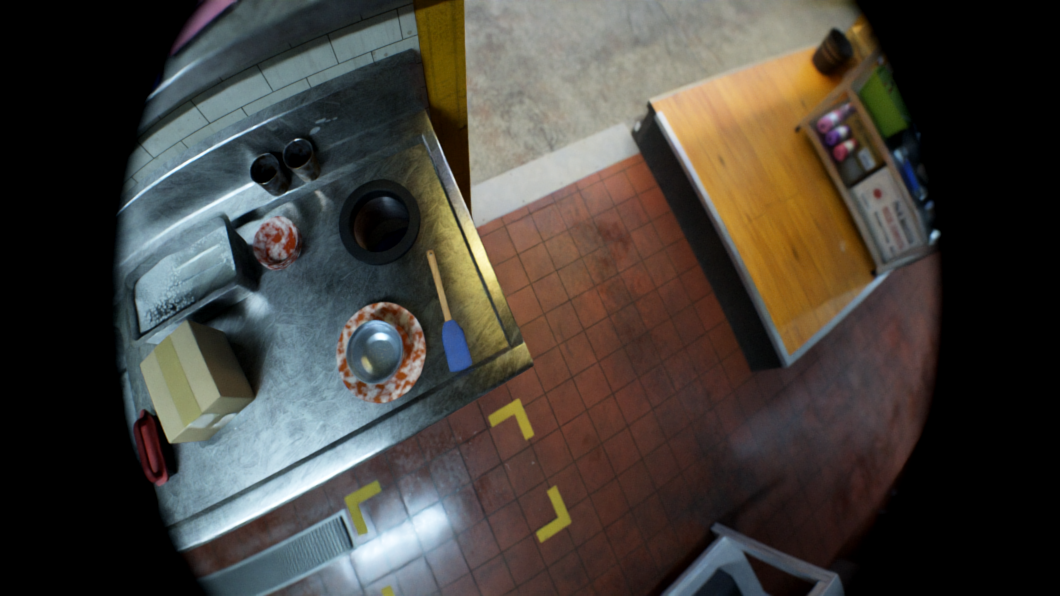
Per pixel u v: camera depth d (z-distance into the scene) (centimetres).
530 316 177.7
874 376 196.5
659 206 200.6
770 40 247.3
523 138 199.1
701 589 143.7
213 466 72.4
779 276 171.2
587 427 169.5
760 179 182.7
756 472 174.7
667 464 170.3
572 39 219.6
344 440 76.4
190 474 71.0
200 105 63.9
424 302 86.8
